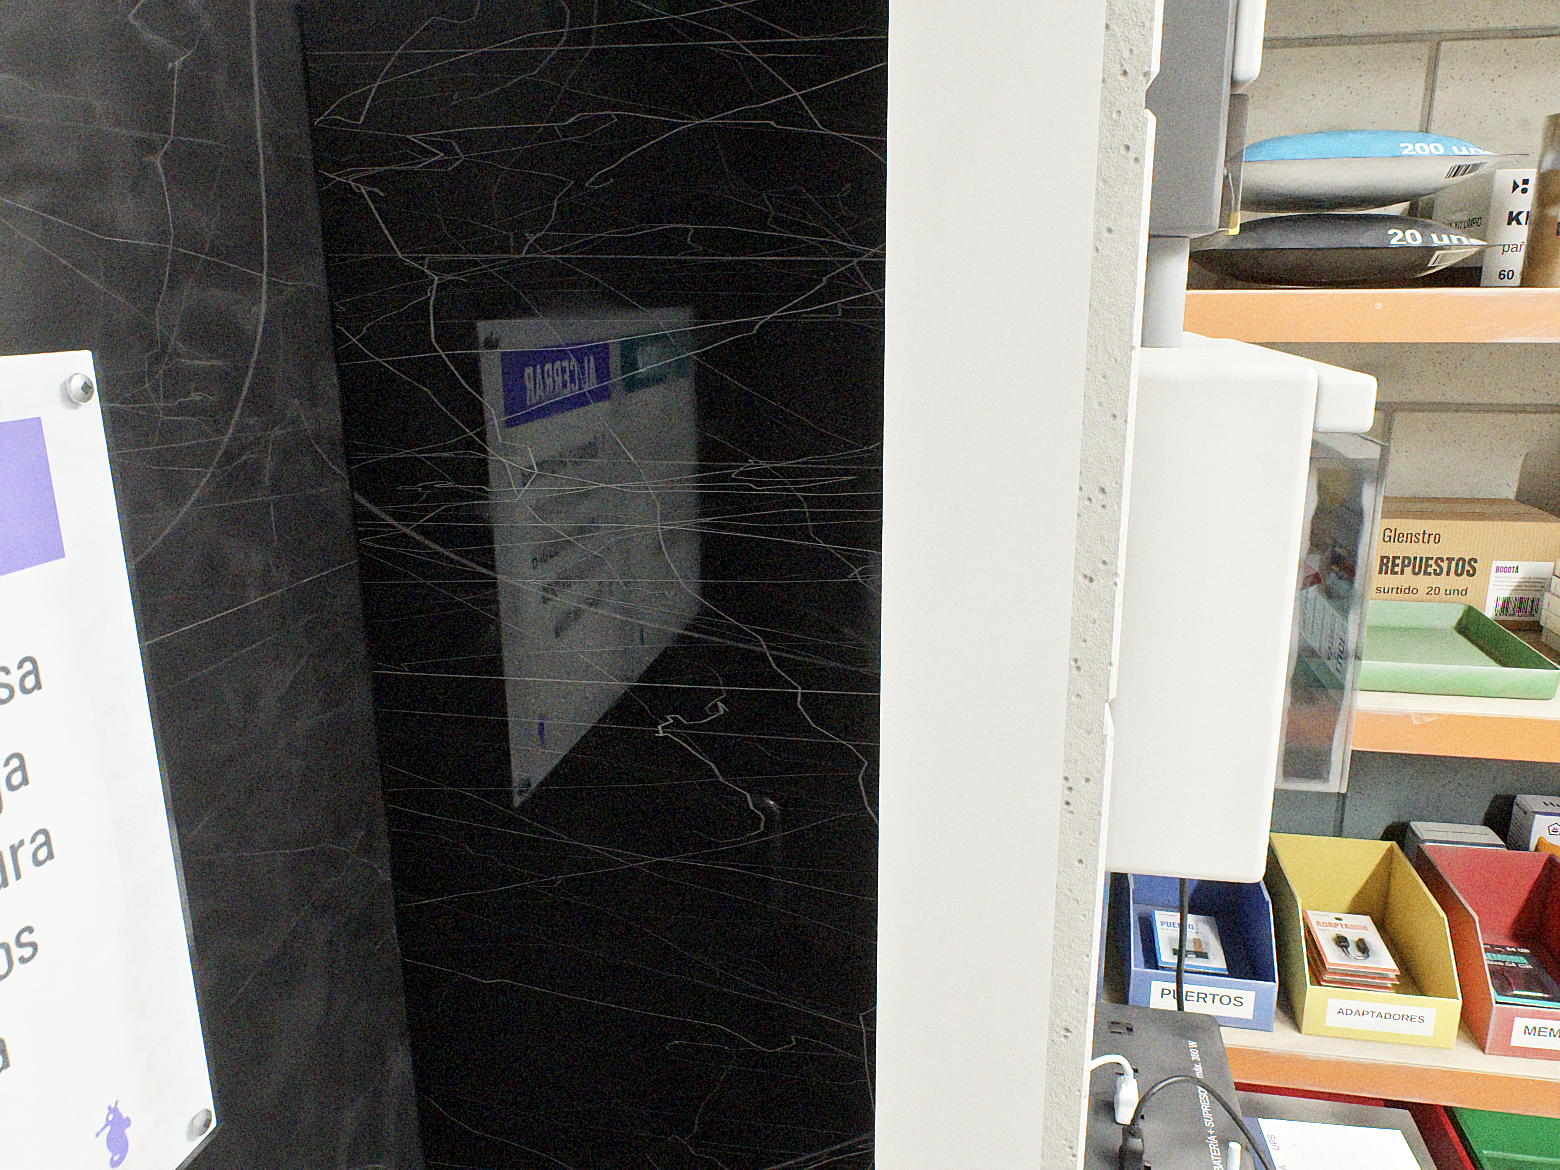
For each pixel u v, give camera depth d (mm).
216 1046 357
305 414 389
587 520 402
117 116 303
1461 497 1335
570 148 371
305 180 384
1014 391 364
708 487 391
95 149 296
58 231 286
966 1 339
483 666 425
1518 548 1194
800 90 353
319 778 406
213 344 343
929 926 418
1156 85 480
